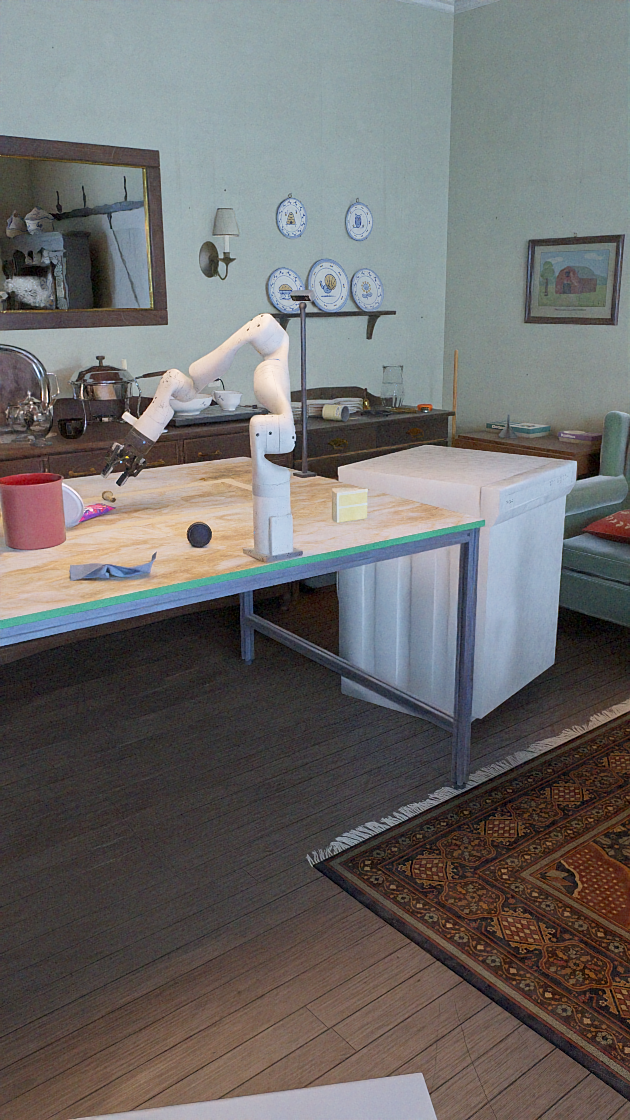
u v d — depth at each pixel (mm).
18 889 2388
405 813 2716
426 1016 1962
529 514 3200
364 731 3226
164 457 3814
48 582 2076
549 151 4629
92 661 3852
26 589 2028
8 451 3390
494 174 4914
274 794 2828
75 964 2120
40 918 2277
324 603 4543
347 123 4650
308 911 2295
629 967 2089
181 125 4095
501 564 3087
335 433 4426
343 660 3275
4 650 3557
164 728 3259
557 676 3671
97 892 2373
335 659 3284
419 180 5029
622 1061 1835
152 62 3950
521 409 5062
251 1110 892
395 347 5182
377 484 3202
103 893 2369
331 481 3143
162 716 3351
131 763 3019
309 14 4379
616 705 3405
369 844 2557
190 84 4080
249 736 3196
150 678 3680
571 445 4557
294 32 4350
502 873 2427
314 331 4802
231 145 4270
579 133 4481
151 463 3744
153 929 2235
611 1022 1932
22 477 2419
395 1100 901
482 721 3294
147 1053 1872
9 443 3568
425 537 2490
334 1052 1871
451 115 5064
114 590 2017
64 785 2888
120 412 4164
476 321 5194
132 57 3891
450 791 2833
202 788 2865
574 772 2931
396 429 4674
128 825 2670
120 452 2622
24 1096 1774
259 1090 1783
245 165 4339
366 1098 904
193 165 4172
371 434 4574
